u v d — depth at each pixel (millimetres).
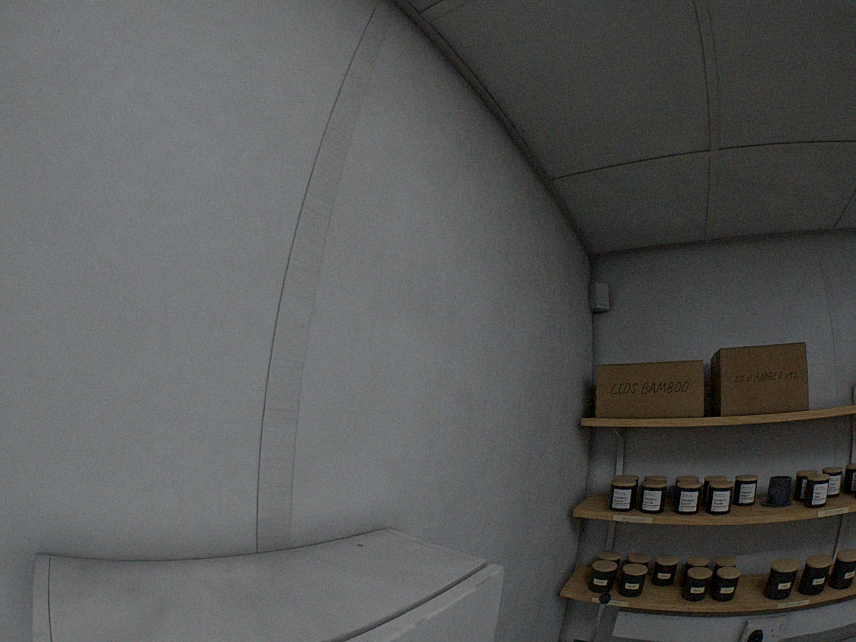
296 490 286
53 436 130
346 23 358
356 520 337
